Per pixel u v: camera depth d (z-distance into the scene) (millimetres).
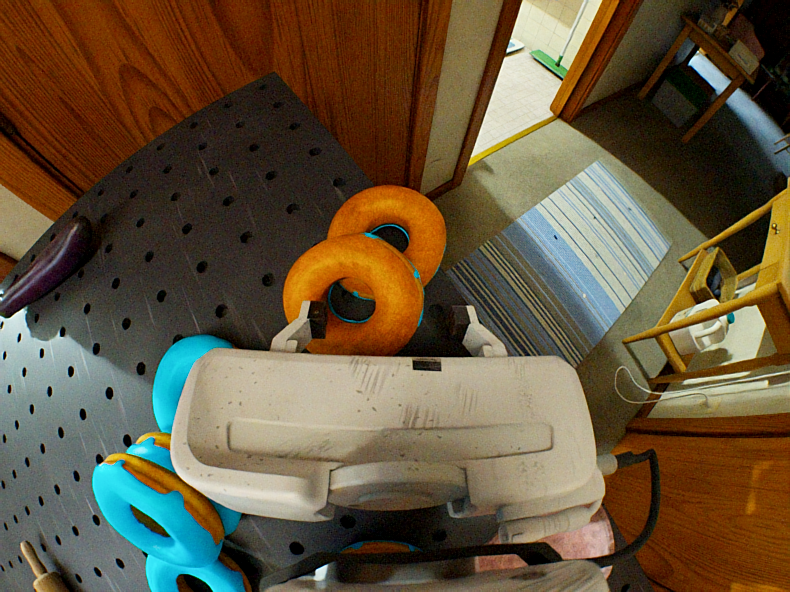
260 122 322
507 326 1121
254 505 103
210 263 269
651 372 1073
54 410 217
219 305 259
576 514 107
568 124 1466
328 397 134
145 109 333
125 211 288
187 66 326
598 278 1187
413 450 122
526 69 1611
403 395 138
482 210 1270
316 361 148
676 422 762
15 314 246
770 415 409
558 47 1519
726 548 281
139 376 236
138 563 179
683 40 1052
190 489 143
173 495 131
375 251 201
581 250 1223
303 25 382
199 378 131
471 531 207
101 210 289
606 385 1061
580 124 1475
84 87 237
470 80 746
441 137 924
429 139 895
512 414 133
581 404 137
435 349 251
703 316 688
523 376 148
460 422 130
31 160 234
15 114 180
